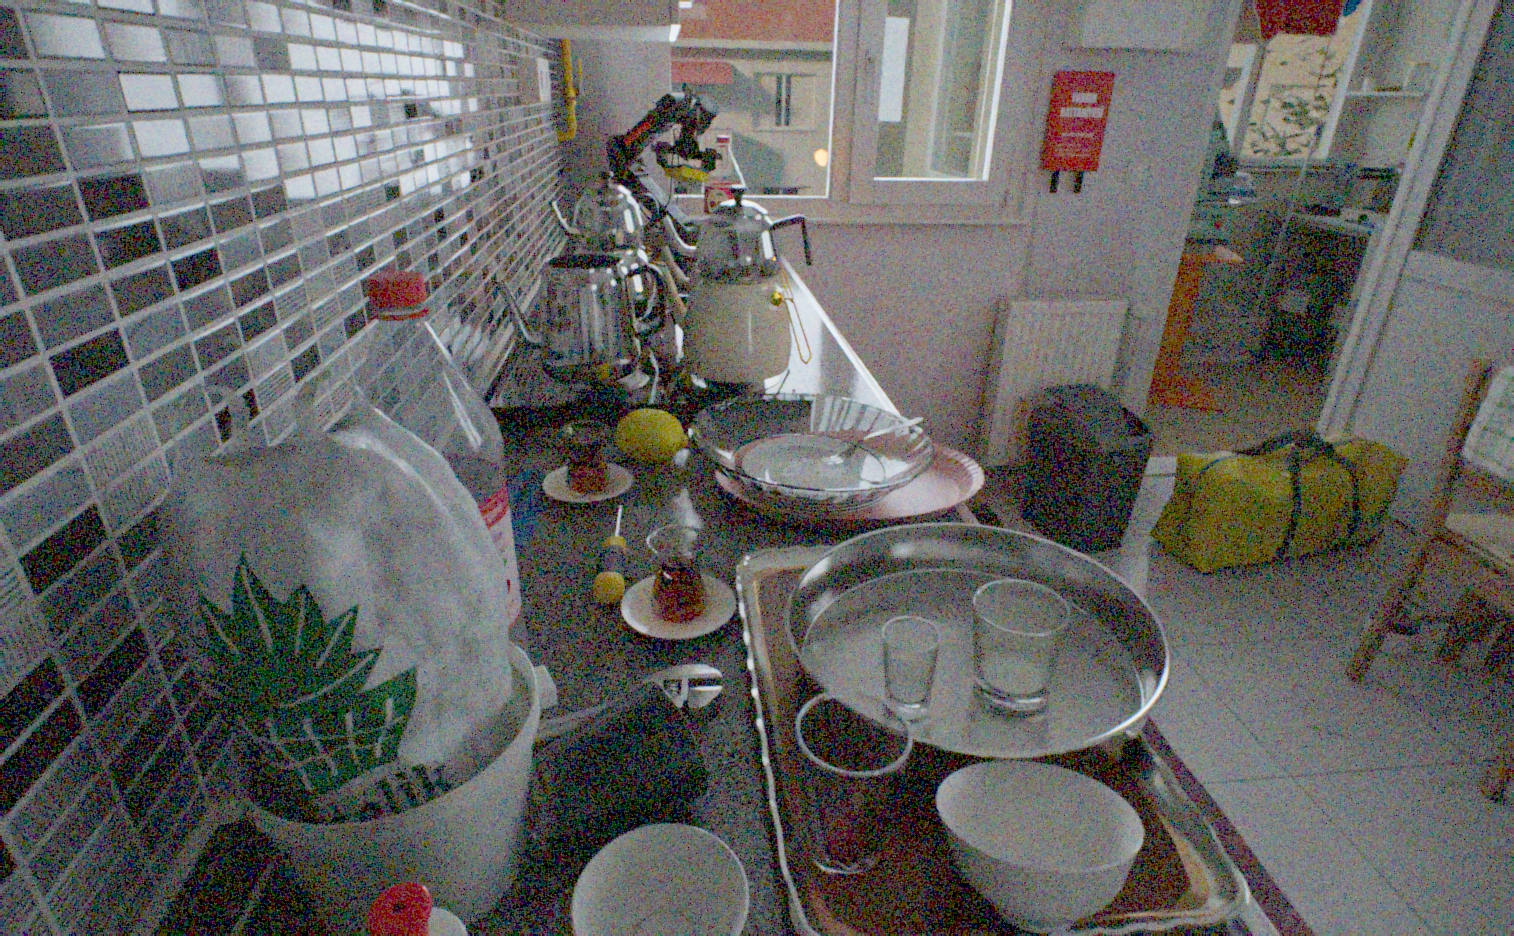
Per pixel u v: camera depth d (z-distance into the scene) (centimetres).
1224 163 351.6
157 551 44.7
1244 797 169.7
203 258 50.0
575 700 66.4
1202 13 240.4
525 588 81.0
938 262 263.6
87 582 39.3
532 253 175.2
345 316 71.9
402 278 51.8
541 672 52.8
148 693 43.6
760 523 94.0
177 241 47.4
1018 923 47.2
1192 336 479.1
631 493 100.2
